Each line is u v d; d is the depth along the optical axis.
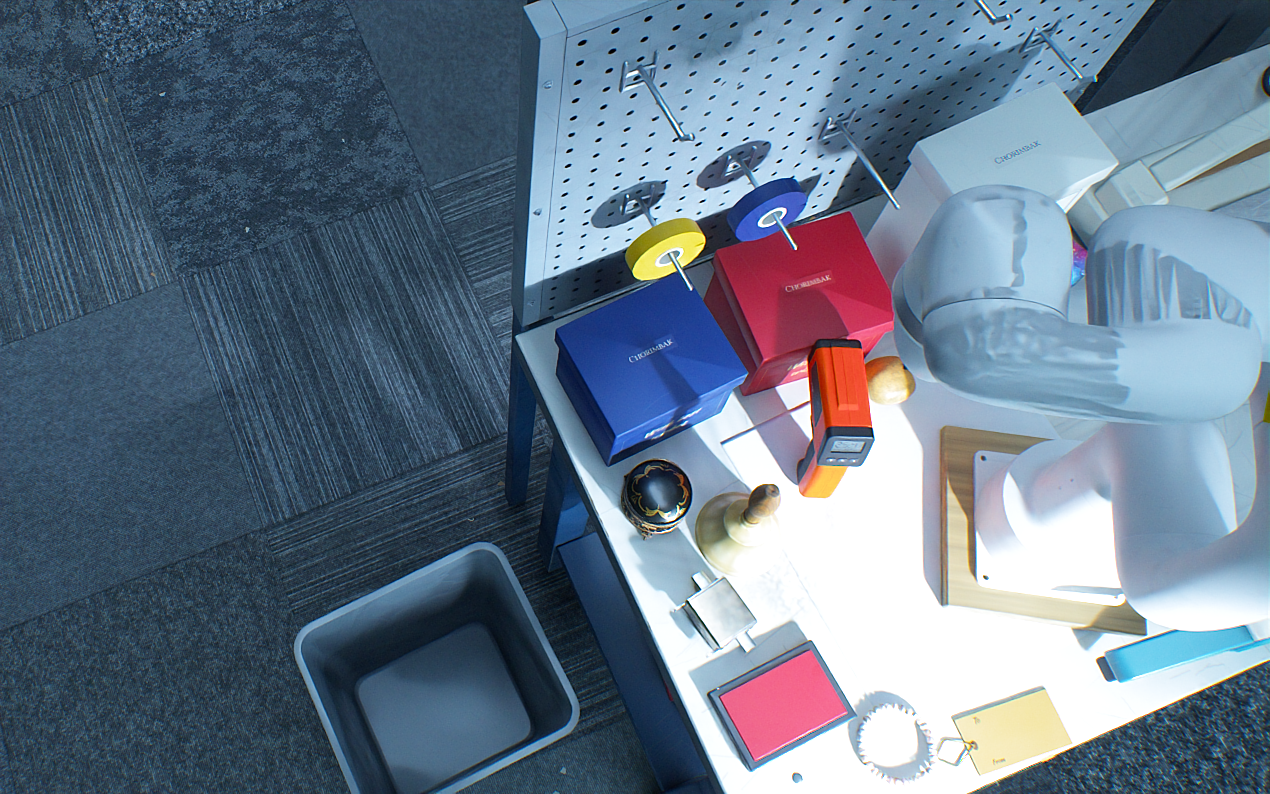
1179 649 1.079
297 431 2.246
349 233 2.400
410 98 2.514
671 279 1.219
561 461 1.587
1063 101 1.137
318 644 1.779
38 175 2.494
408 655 2.071
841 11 0.987
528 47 0.898
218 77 2.562
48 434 2.272
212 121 2.520
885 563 1.214
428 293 2.339
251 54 2.580
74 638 2.121
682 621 1.203
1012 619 1.186
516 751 1.644
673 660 1.190
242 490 2.208
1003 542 1.155
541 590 2.106
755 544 1.177
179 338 2.333
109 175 2.484
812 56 1.036
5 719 2.075
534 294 1.265
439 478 2.195
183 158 2.490
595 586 1.908
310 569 2.144
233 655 2.094
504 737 2.011
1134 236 0.720
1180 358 0.679
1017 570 1.163
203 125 2.518
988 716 1.151
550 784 1.984
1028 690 1.160
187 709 2.063
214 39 2.601
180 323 2.345
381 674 2.062
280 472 2.217
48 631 2.129
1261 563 0.781
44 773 2.036
